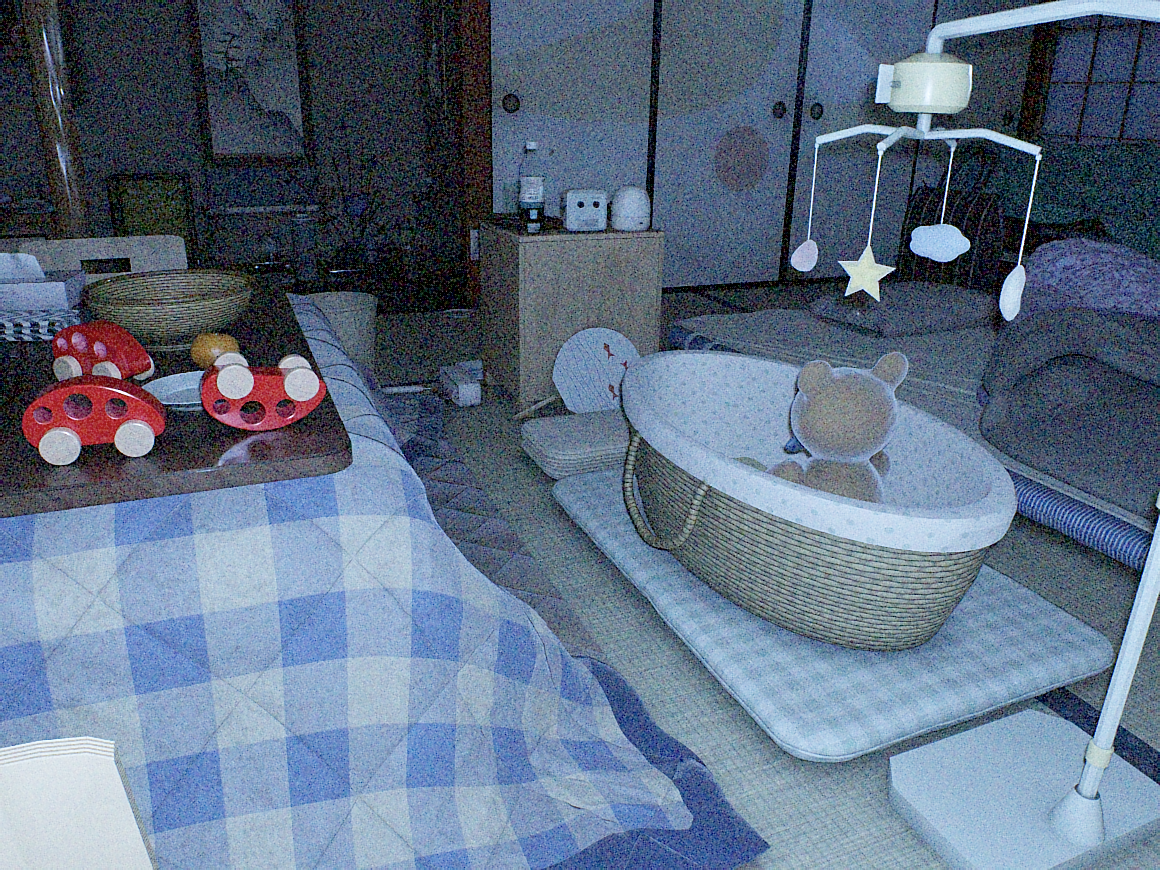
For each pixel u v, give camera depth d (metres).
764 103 3.689
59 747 0.419
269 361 1.193
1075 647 1.226
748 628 1.260
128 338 1.068
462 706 0.925
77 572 0.773
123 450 0.854
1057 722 1.096
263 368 0.945
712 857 0.891
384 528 0.885
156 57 3.281
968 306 2.869
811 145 3.850
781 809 0.991
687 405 1.756
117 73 3.249
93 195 3.355
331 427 0.953
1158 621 1.373
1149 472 1.544
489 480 1.861
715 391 1.751
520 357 2.174
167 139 3.391
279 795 0.834
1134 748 1.089
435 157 3.678
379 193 3.781
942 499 1.341
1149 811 0.950
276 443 0.905
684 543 1.370
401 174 3.790
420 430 2.050
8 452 0.867
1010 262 4.061
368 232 3.819
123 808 0.448
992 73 4.146
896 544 1.061
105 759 0.426
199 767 0.819
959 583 1.116
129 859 0.470
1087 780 0.901
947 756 1.036
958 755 1.038
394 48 3.604
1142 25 3.711
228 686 0.826
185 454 0.871
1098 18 3.913
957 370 2.429
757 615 1.271
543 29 3.261
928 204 3.940
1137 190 3.413
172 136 3.394
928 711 1.095
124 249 2.047
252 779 0.830
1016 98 4.256
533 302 2.139
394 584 0.875
